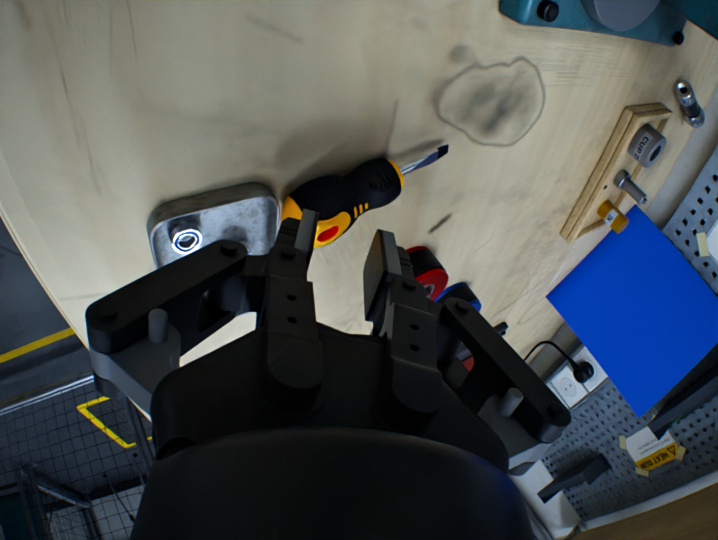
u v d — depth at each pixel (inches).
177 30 5.10
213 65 5.87
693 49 12.91
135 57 5.04
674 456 26.65
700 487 24.99
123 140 5.91
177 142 6.54
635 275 22.27
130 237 7.36
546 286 24.12
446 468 2.11
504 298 21.27
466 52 8.17
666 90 14.26
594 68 10.69
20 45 3.75
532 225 16.43
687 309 19.93
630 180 16.10
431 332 4.59
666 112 14.09
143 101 5.64
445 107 9.16
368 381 4.01
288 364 3.41
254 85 6.53
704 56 13.94
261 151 7.64
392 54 7.40
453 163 10.86
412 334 4.46
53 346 53.10
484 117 10.07
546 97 10.67
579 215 17.30
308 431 2.17
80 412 68.16
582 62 10.22
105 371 3.56
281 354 3.48
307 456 2.00
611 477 34.21
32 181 5.32
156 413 3.03
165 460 2.33
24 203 5.46
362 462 2.00
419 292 5.65
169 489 2.00
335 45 6.70
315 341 3.78
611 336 22.61
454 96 9.03
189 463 2.11
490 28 7.92
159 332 3.78
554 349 39.54
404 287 5.64
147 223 7.13
